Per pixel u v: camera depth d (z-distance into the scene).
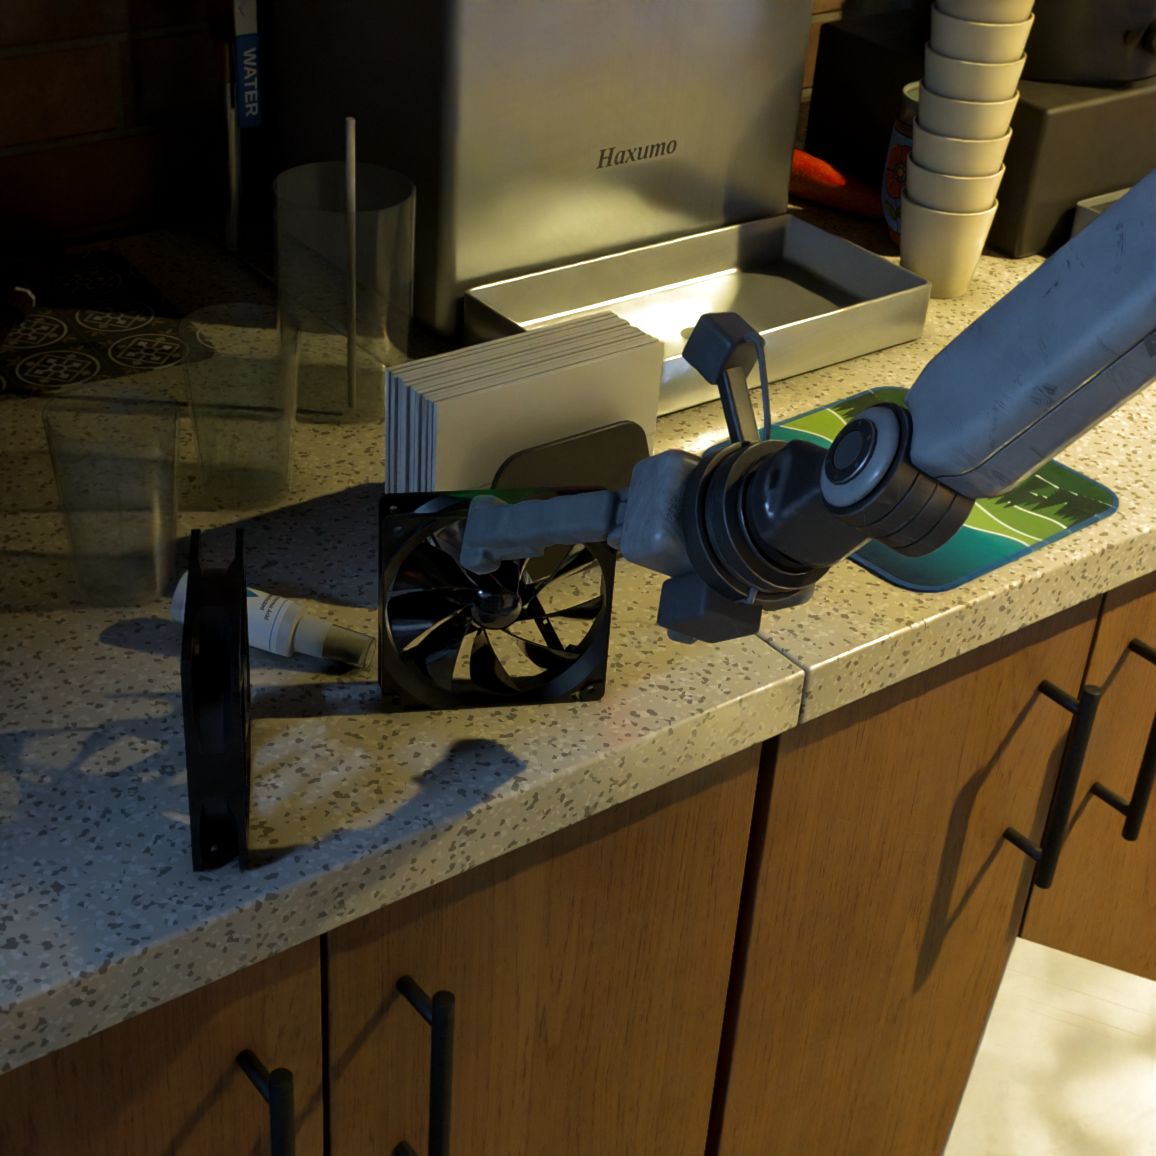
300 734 0.974
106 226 1.520
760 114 1.456
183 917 0.855
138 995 0.849
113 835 0.899
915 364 1.396
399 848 0.911
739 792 1.103
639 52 1.354
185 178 1.543
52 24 1.415
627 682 1.031
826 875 1.208
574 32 1.310
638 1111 1.203
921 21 1.634
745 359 0.817
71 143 1.469
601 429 1.076
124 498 1.163
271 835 0.906
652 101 1.383
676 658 1.053
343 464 1.216
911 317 1.411
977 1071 1.065
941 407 0.688
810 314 1.444
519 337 1.101
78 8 1.422
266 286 1.442
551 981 1.077
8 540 1.114
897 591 1.127
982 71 1.392
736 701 1.024
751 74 1.431
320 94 1.410
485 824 0.942
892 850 1.245
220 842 0.899
